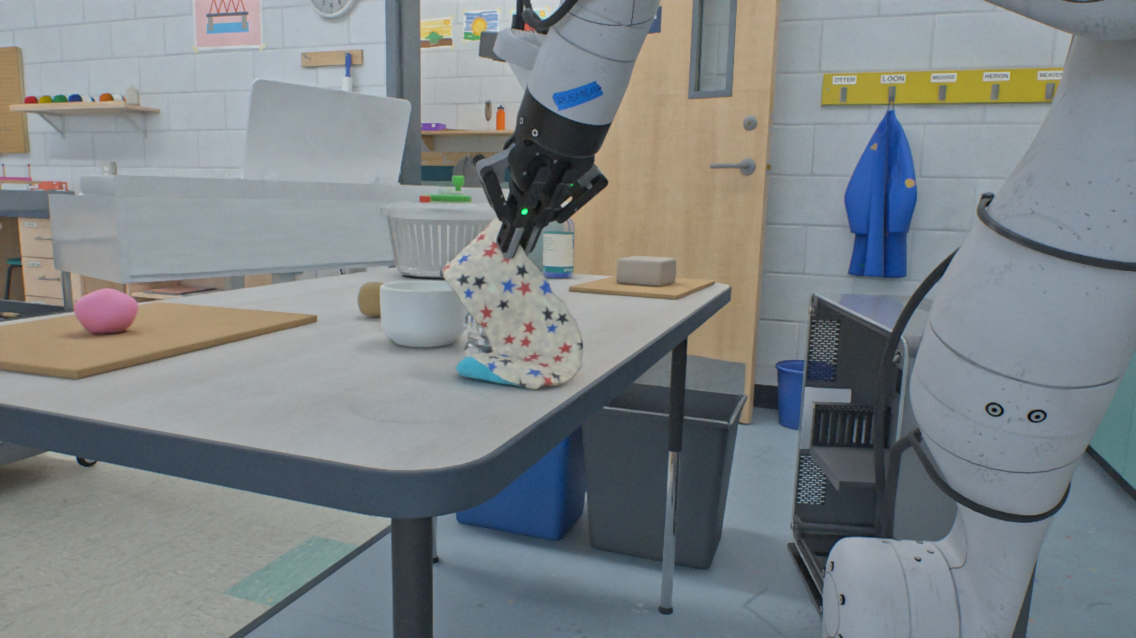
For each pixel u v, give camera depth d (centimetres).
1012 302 34.5
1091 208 33.0
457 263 70.2
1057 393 34.7
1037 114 270.1
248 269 202.8
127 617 151.2
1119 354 34.0
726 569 178.1
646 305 118.2
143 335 79.0
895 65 283.6
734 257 287.6
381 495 44.8
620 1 52.0
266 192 203.4
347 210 224.3
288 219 209.6
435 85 592.4
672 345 98.1
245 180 198.4
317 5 364.3
